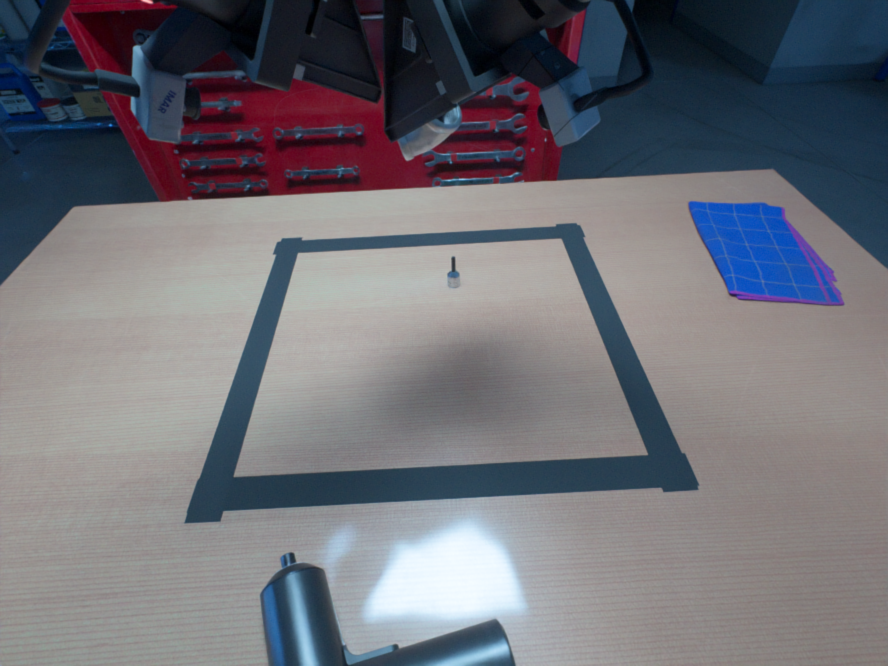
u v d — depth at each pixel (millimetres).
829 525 393
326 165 1068
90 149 2588
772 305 577
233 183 1064
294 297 616
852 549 379
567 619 351
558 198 766
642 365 518
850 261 631
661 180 795
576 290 608
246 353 549
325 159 1059
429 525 403
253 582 376
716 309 575
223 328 580
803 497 410
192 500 425
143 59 234
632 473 430
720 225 683
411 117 333
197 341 566
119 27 889
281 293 622
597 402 486
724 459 437
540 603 359
